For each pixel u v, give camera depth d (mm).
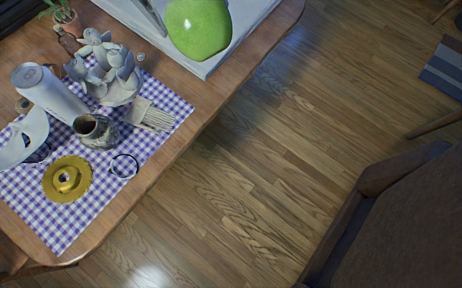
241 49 654
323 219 1254
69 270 1152
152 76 622
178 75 624
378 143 1392
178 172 1311
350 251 856
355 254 778
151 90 608
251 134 1389
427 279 380
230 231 1225
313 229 1238
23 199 519
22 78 426
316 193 1295
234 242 1209
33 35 651
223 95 610
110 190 530
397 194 758
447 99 1493
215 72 630
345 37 1621
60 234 500
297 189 1299
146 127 567
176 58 626
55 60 629
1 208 513
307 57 1563
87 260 1168
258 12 663
